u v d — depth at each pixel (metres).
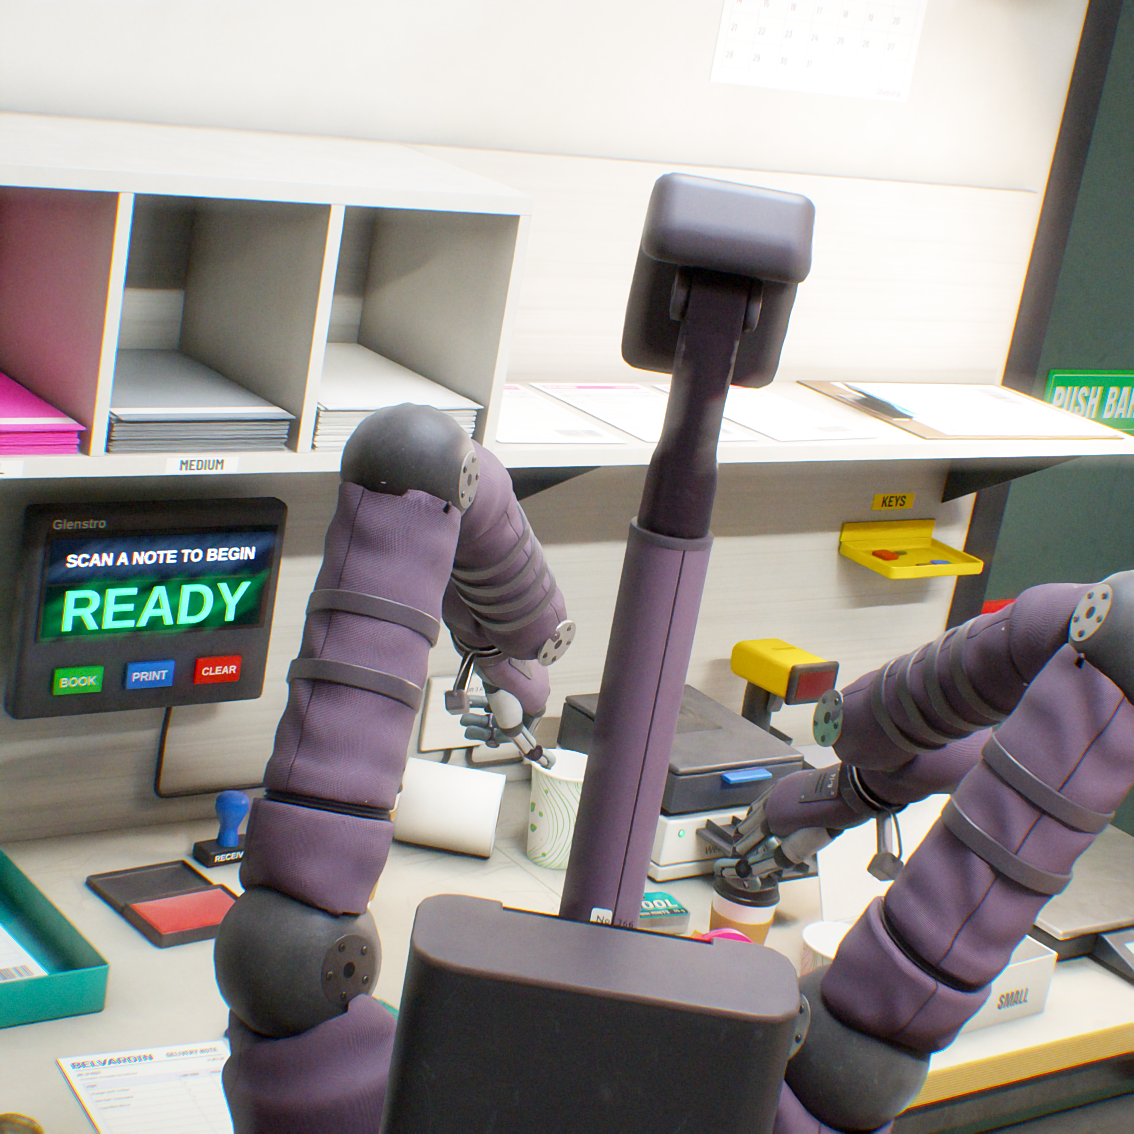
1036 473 3.456
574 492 2.623
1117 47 3.253
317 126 2.301
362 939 1.611
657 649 1.447
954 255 2.850
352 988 1.607
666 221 1.364
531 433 2.304
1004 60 2.819
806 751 2.902
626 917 1.506
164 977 2.137
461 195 2.107
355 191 2.041
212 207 2.202
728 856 2.562
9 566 2.241
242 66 2.232
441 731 2.613
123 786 2.402
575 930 1.409
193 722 2.426
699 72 2.555
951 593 3.090
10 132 1.992
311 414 2.092
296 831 1.598
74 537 2.192
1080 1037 2.342
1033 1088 3.988
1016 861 1.543
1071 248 3.336
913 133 2.772
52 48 2.116
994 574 3.477
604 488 2.647
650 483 1.431
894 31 2.699
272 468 2.087
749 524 2.799
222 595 2.309
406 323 2.312
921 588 3.019
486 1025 1.352
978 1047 2.281
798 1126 1.609
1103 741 1.521
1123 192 3.360
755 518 2.802
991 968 1.574
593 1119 1.368
